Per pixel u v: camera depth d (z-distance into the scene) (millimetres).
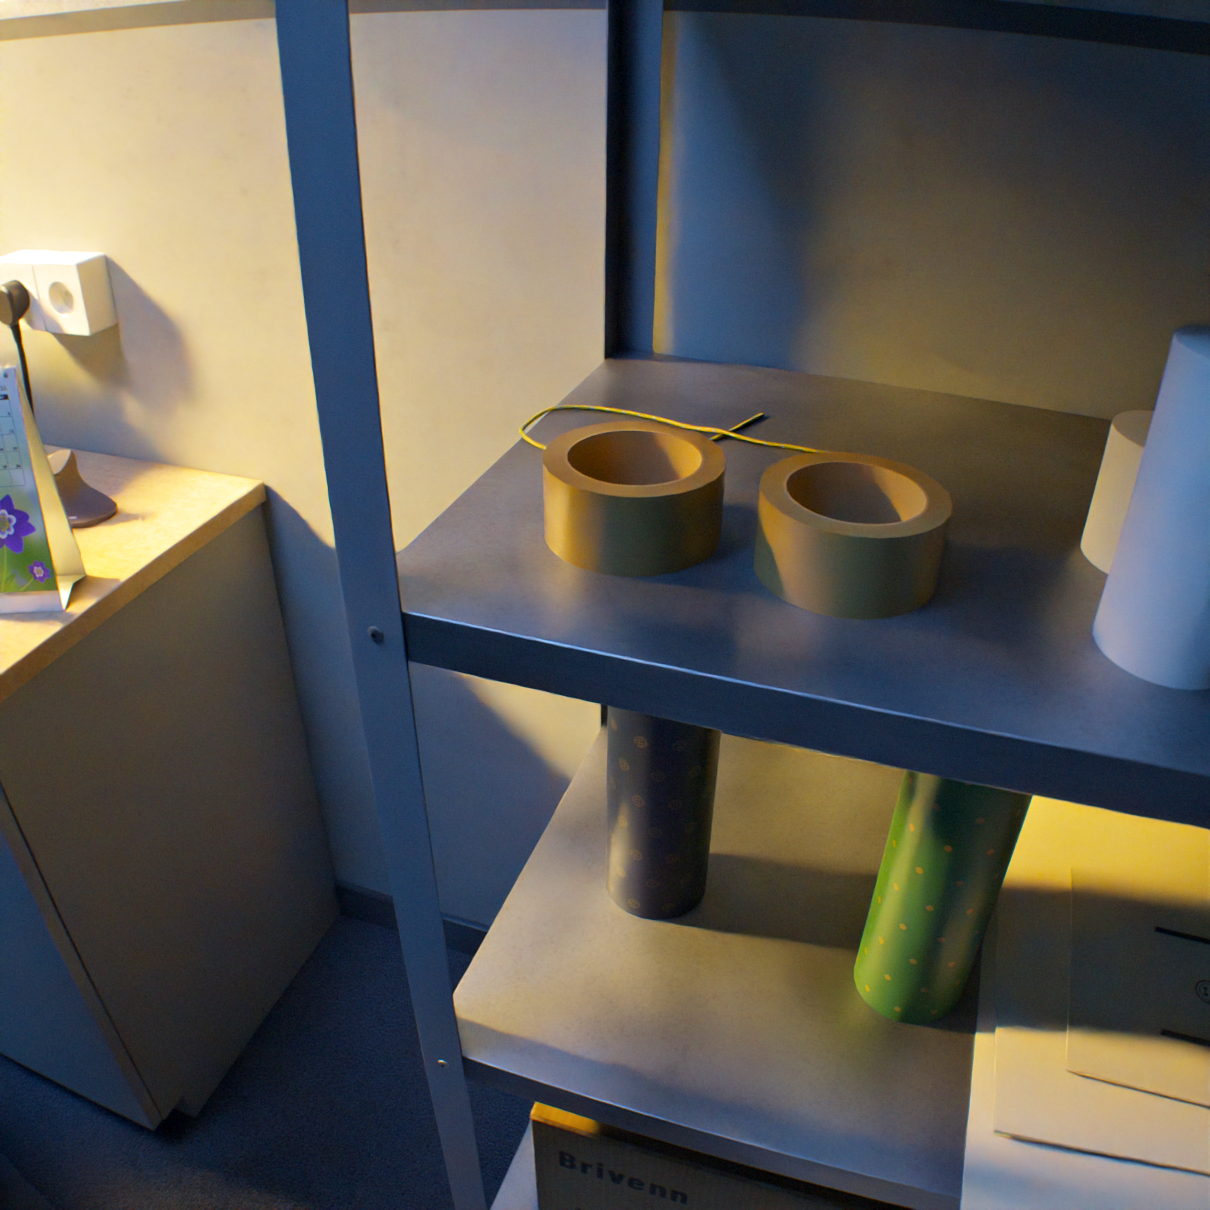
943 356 806
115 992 1007
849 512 582
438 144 852
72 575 927
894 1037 744
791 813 960
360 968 1404
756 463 678
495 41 790
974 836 643
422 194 882
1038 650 493
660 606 524
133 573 935
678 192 809
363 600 519
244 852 1215
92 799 938
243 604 1132
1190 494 423
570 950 818
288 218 937
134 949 1030
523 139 827
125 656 955
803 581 516
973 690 465
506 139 832
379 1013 1339
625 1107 696
